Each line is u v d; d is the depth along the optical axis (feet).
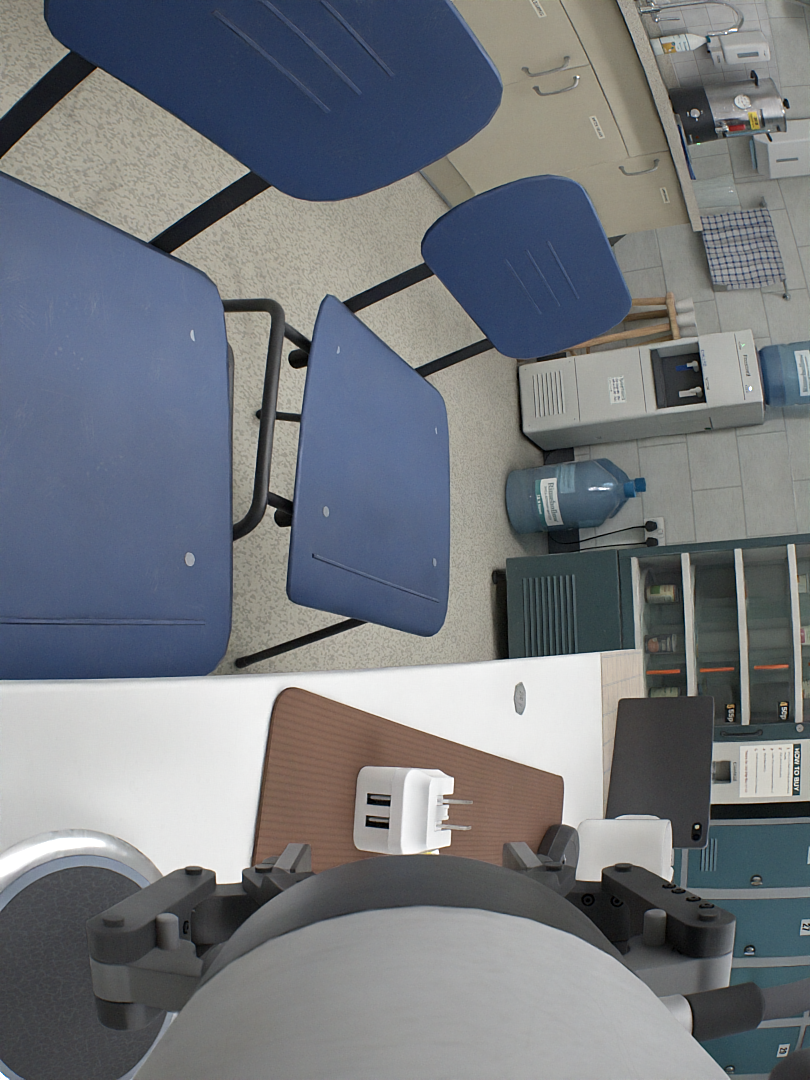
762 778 6.737
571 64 5.613
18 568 1.584
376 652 6.007
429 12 1.429
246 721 0.925
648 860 2.154
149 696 0.779
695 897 0.478
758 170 9.053
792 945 7.156
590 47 5.349
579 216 2.765
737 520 9.574
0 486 1.549
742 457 9.622
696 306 10.123
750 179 9.740
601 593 7.796
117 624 1.853
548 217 2.752
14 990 0.492
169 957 0.431
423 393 3.709
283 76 1.550
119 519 1.886
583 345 9.901
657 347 9.217
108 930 0.411
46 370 1.682
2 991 0.480
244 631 4.538
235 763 0.896
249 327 4.802
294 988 0.197
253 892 0.560
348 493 2.972
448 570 3.798
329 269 5.803
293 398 5.223
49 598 1.663
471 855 1.517
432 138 1.911
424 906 0.265
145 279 2.004
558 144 6.886
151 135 3.941
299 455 2.676
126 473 1.919
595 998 0.190
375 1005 0.175
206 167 4.428
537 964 0.211
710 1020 0.331
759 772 6.761
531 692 1.987
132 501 1.932
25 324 1.619
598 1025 0.169
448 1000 0.176
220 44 1.389
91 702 0.705
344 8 1.369
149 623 1.952
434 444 3.772
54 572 1.681
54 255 1.696
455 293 3.158
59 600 1.690
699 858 7.912
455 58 1.605
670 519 10.028
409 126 1.842
